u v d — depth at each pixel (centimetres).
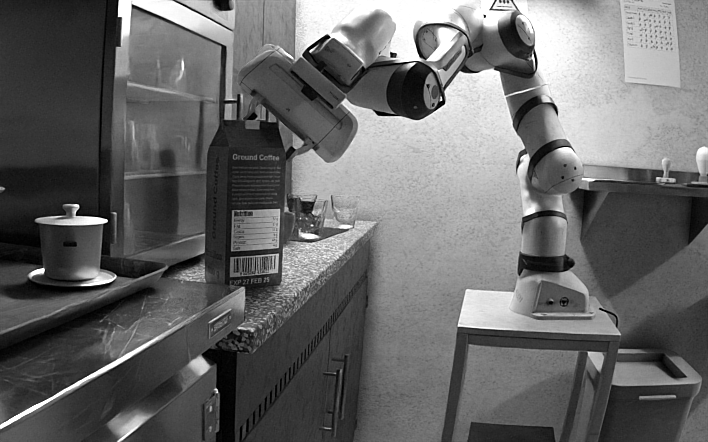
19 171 81.3
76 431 33.6
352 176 182.9
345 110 91.9
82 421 34.2
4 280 58.5
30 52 79.9
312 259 113.7
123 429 46.3
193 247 102.9
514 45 113.6
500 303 137.8
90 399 35.2
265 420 81.3
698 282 147.0
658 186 124.1
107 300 51.3
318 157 186.0
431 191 175.4
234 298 60.0
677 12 144.8
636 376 137.2
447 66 98.7
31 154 80.5
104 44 76.3
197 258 111.5
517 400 168.6
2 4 81.4
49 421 31.0
